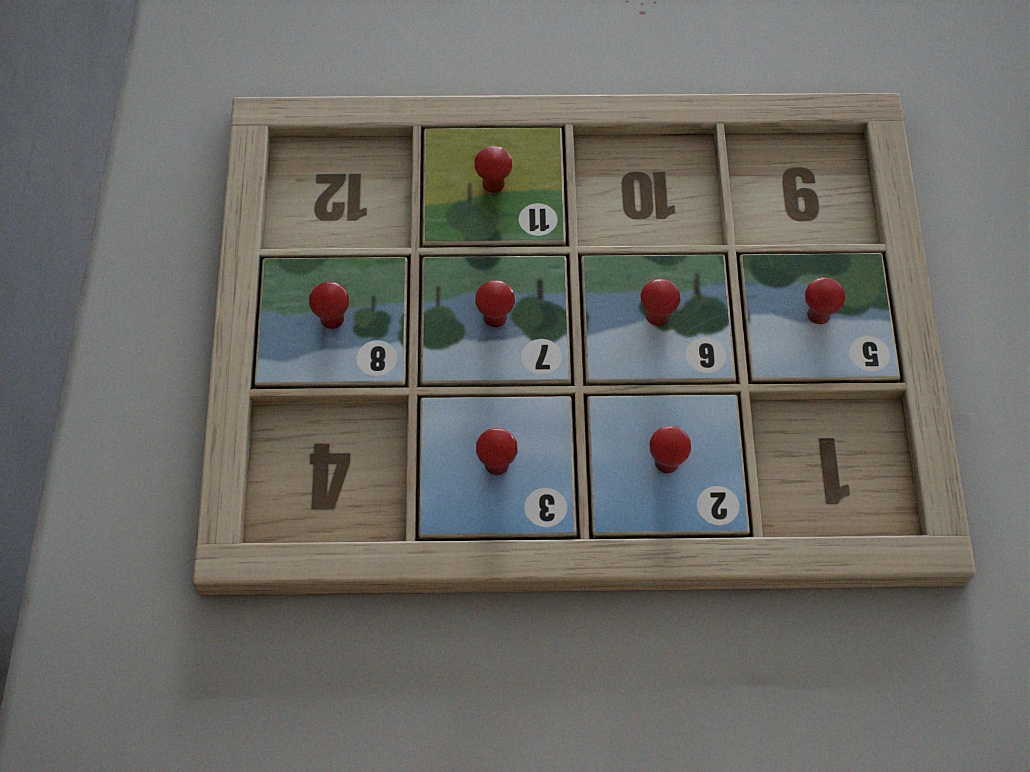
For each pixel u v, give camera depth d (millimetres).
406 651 572
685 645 574
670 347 616
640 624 578
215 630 575
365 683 566
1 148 897
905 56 700
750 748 557
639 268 632
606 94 688
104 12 1096
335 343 615
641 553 576
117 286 641
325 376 608
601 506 584
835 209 656
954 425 616
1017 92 692
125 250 649
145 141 674
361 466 600
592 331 619
